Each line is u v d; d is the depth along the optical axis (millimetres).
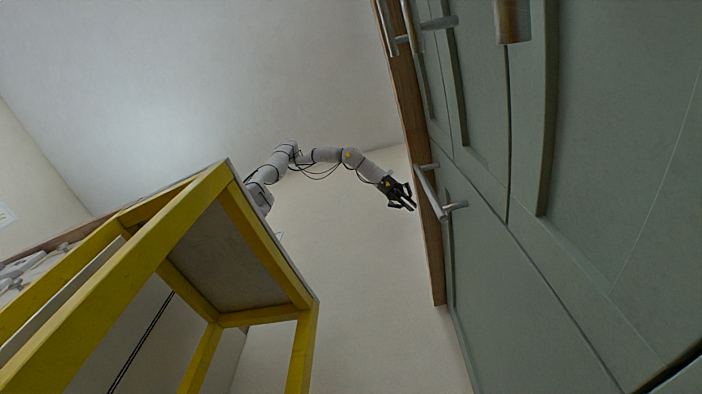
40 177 1909
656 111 60
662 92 56
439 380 557
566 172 117
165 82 1683
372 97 1806
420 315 736
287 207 1625
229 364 708
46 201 1940
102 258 428
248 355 767
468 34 179
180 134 1930
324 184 1755
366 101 1823
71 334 137
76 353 136
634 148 72
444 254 587
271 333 826
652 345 68
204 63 1628
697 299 51
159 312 523
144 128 1881
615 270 92
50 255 592
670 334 61
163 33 1482
